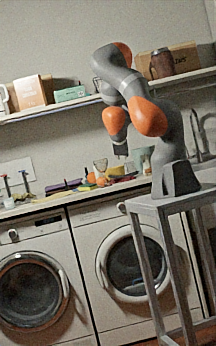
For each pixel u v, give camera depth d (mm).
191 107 3791
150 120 2565
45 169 3753
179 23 3758
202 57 3779
